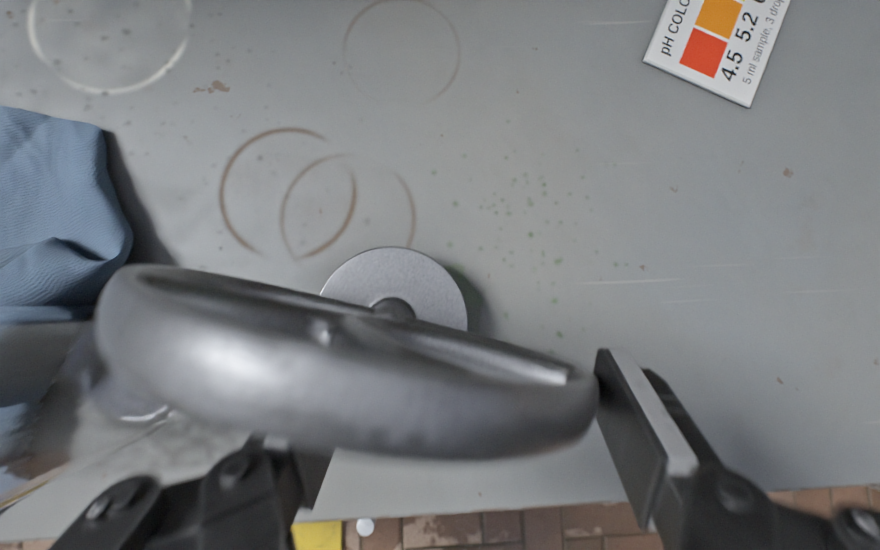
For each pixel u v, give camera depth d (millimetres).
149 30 218
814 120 228
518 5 227
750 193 222
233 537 61
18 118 208
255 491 68
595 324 213
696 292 216
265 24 221
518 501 203
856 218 223
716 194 222
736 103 227
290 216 212
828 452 211
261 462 73
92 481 197
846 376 215
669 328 214
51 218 202
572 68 225
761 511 61
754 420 211
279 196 213
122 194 210
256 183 213
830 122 228
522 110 222
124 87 215
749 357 214
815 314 217
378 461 202
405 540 1003
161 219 209
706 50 226
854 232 223
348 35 222
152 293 54
